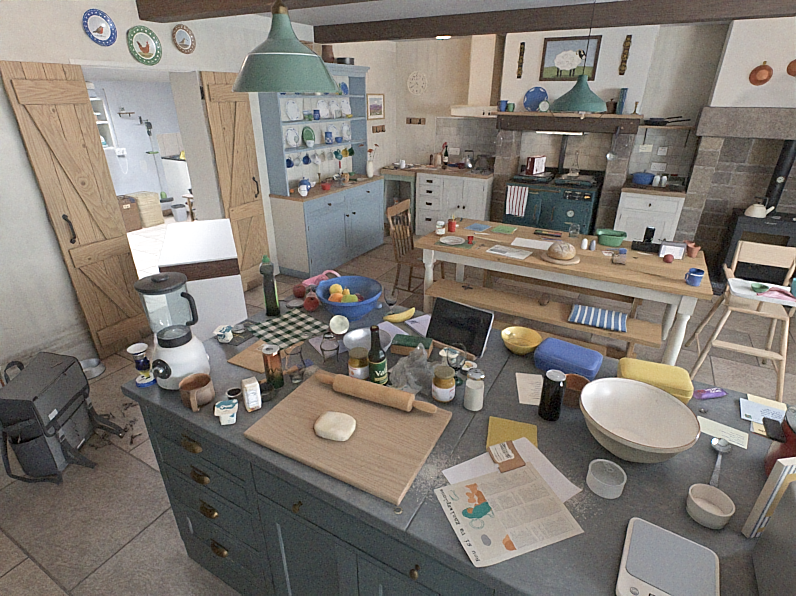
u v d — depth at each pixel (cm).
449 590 103.1
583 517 101.5
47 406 215.3
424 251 348.1
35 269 282.4
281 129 408.4
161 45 321.7
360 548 116.1
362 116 523.0
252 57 117.4
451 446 121.7
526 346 158.2
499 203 558.2
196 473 146.5
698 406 137.8
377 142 598.9
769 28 380.3
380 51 560.5
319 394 139.3
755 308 283.4
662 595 83.6
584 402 124.2
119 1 291.9
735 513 102.6
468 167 578.4
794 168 435.6
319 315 193.1
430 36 401.0
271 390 139.5
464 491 107.7
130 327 336.7
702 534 97.7
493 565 91.0
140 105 634.3
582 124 475.8
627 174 510.2
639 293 283.3
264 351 139.4
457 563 93.0
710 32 430.7
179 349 140.1
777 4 283.3
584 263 302.2
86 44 280.8
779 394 280.5
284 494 124.9
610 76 450.8
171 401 138.9
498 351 166.8
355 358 144.1
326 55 449.8
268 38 120.4
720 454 117.5
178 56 334.5
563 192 490.8
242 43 381.1
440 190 571.4
